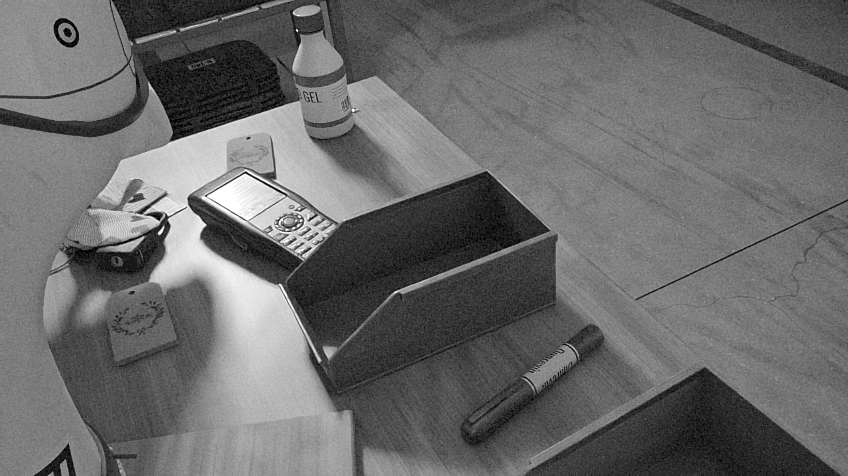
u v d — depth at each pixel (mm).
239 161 860
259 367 620
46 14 220
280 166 854
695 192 2179
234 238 733
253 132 920
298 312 614
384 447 547
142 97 264
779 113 2456
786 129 2381
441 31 3213
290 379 606
